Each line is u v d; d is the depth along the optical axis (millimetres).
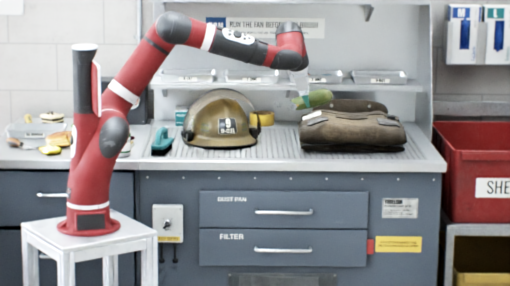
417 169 4065
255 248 4104
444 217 4368
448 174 4318
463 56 4685
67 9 4723
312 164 4057
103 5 4721
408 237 4151
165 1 4422
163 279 4178
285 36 3767
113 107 3753
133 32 4747
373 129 4150
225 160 4064
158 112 4778
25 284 3769
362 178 4100
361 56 4734
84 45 3550
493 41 4672
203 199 4090
